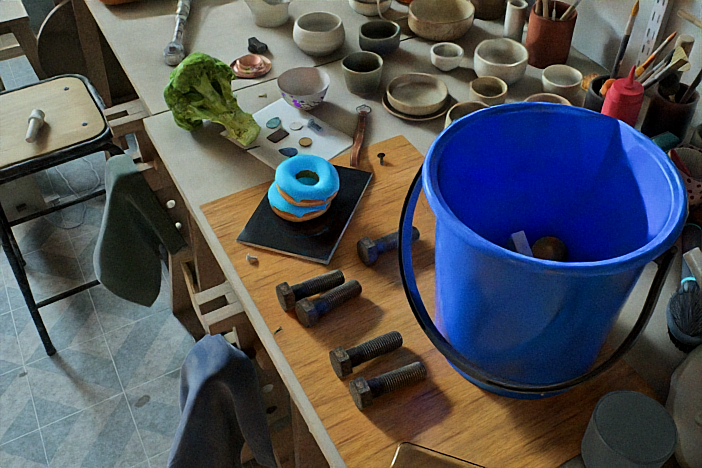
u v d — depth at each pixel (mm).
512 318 723
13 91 1778
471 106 1191
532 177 877
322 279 948
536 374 793
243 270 994
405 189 1113
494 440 801
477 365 820
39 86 1786
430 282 973
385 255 1011
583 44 1400
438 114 1241
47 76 2356
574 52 1406
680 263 994
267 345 904
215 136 1222
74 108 1714
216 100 1164
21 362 1900
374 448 796
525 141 842
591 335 751
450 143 779
